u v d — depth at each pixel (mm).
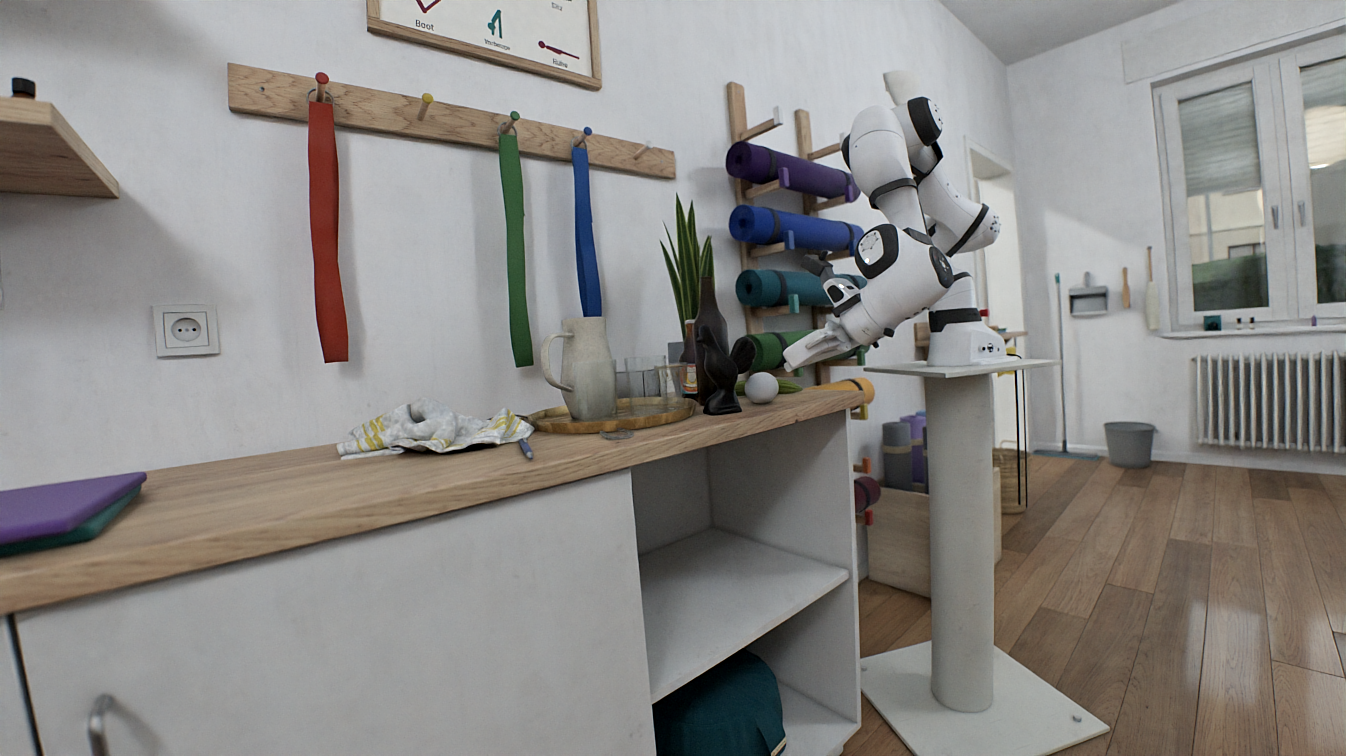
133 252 722
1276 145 2628
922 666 1428
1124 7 2873
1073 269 3424
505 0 1122
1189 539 1996
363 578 497
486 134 1080
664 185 1428
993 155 3248
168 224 751
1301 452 2579
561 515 645
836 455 1133
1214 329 2902
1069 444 3519
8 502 437
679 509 1398
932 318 1255
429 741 528
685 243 1231
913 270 756
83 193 669
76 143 548
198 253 777
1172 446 3051
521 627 604
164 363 746
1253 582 1614
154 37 735
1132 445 2992
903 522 1892
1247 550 1834
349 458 726
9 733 326
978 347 1205
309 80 864
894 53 2391
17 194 636
